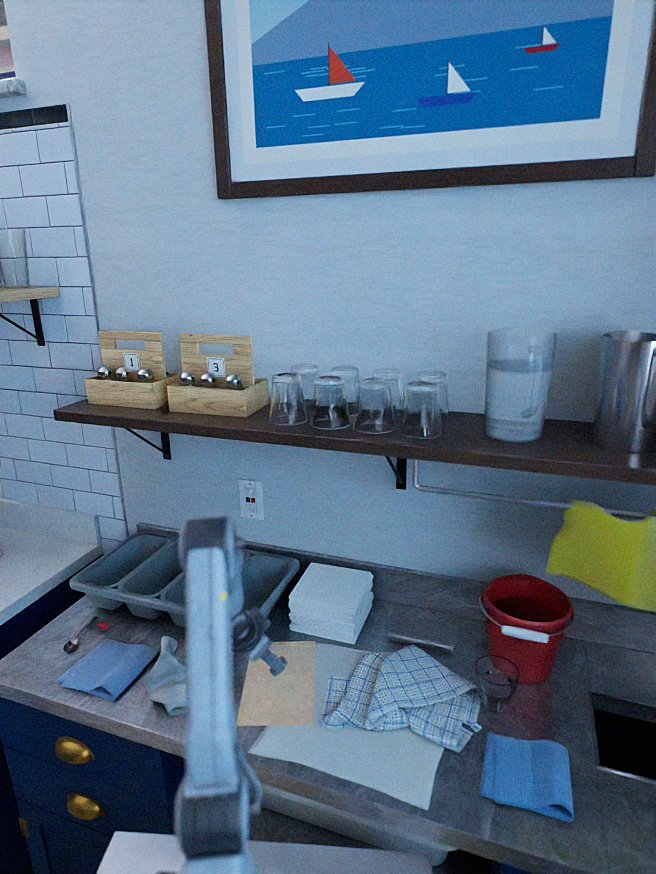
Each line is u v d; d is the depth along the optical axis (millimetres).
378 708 1107
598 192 1075
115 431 1668
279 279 1350
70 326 1610
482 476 1320
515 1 1021
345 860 933
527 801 938
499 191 1133
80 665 1273
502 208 1140
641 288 1097
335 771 1007
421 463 1363
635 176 1029
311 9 1141
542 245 1135
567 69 1024
